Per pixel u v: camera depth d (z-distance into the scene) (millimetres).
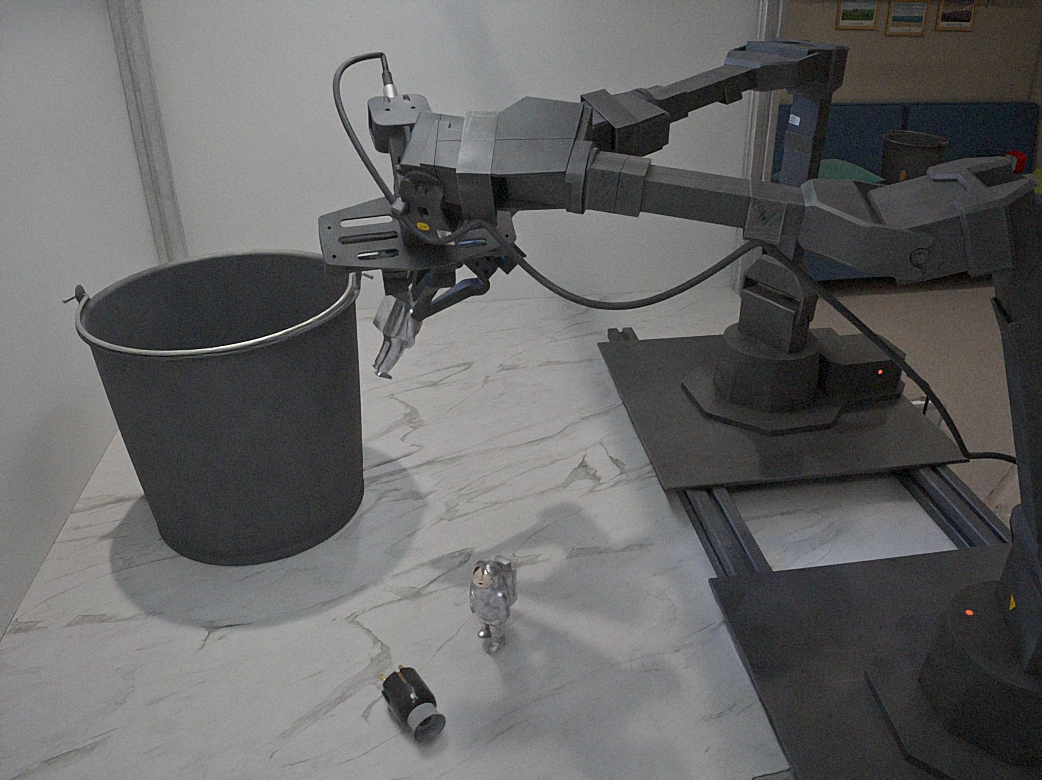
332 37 1270
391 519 949
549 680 736
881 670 663
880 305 3756
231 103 1299
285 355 777
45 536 897
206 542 863
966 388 3047
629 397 1095
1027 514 553
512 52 1312
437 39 1289
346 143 1351
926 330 3509
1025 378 487
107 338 877
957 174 476
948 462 946
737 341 1052
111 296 886
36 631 792
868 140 4192
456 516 952
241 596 838
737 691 718
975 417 2860
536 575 860
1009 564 613
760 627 724
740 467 946
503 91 1340
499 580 738
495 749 672
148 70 1245
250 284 999
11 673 743
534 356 1312
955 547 878
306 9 1245
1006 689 559
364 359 1314
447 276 666
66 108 1020
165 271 948
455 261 628
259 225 1399
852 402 1064
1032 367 483
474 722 696
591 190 498
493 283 1499
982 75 4261
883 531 907
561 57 1324
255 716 703
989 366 3202
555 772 651
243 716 703
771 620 731
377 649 772
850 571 784
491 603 738
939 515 906
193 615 814
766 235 481
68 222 1014
